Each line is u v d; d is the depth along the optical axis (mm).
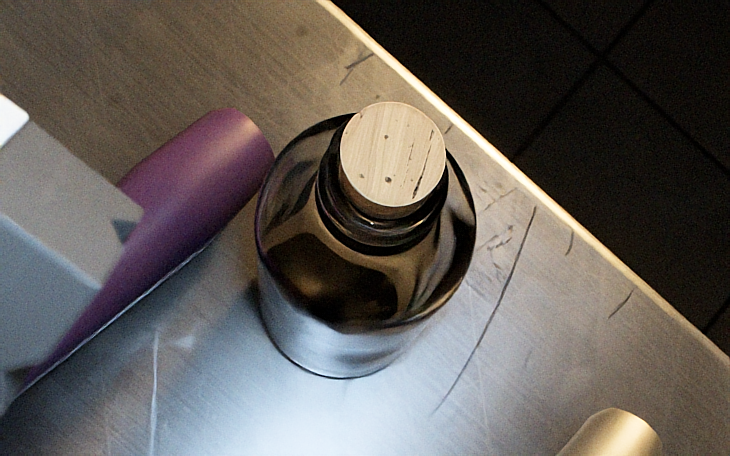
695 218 1218
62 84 242
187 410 242
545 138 1199
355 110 251
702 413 258
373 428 247
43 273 61
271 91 249
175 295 243
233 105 247
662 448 257
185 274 244
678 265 1212
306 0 251
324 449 246
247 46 248
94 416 239
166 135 245
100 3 244
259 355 245
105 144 243
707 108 1227
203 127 225
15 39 241
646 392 257
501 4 1200
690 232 1216
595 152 1206
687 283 1212
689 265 1213
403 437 248
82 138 242
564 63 1207
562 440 253
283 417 245
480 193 254
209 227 225
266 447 244
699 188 1220
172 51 246
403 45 1182
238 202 229
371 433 247
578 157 1203
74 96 243
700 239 1217
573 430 254
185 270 244
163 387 242
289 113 249
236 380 244
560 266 256
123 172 243
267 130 248
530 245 255
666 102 1220
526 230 255
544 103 1201
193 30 247
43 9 243
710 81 1229
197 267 244
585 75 1211
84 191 68
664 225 1212
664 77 1222
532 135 1199
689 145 1222
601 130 1208
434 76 1185
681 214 1216
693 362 259
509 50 1199
